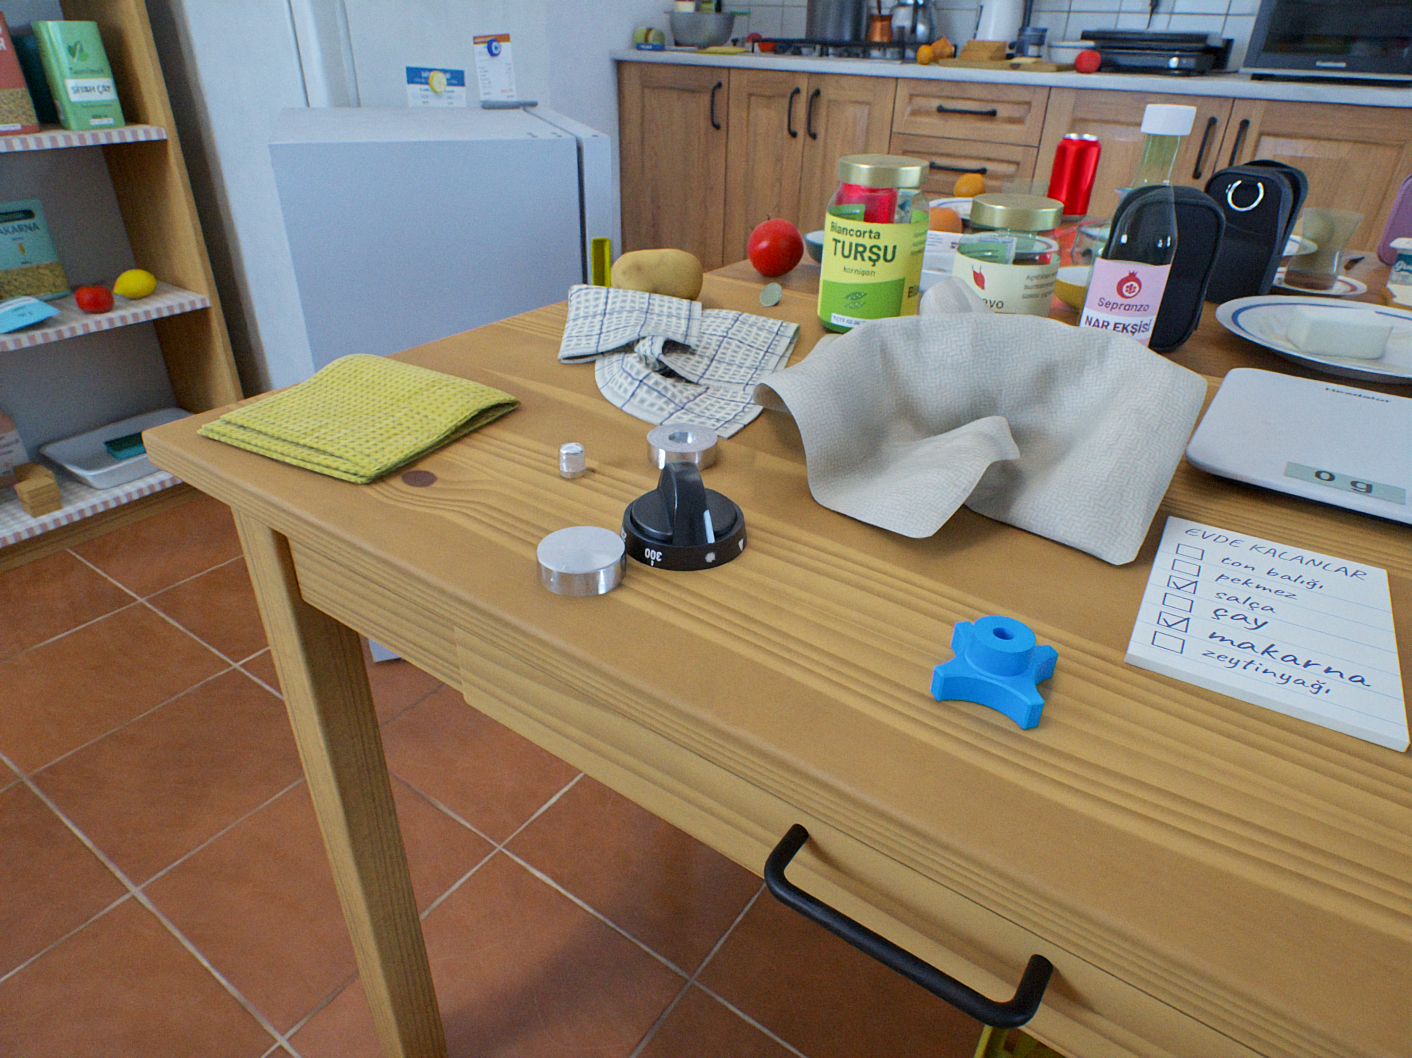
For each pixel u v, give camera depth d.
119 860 1.192
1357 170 2.092
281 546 0.611
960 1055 0.993
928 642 0.406
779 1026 1.017
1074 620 0.424
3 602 1.694
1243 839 0.311
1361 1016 0.256
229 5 1.652
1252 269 0.958
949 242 1.095
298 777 1.327
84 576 1.777
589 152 1.263
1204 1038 0.318
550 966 1.074
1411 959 0.273
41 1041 0.982
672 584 0.443
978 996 0.333
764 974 1.072
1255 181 0.919
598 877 1.186
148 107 1.769
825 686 0.378
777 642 0.403
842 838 0.389
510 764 1.361
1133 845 0.308
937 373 0.548
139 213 1.964
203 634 1.623
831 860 0.399
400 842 0.808
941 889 0.366
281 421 0.576
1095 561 0.471
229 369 2.015
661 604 0.427
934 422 0.566
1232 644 0.400
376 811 0.770
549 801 1.299
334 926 1.114
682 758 0.434
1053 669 0.382
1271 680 0.379
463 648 0.515
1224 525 0.509
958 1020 1.028
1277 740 0.355
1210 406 0.623
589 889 1.170
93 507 1.869
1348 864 0.303
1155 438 0.486
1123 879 0.296
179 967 1.061
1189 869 0.300
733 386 0.668
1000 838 0.309
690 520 0.447
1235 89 2.148
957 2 2.955
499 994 1.042
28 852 1.199
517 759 1.370
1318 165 2.130
